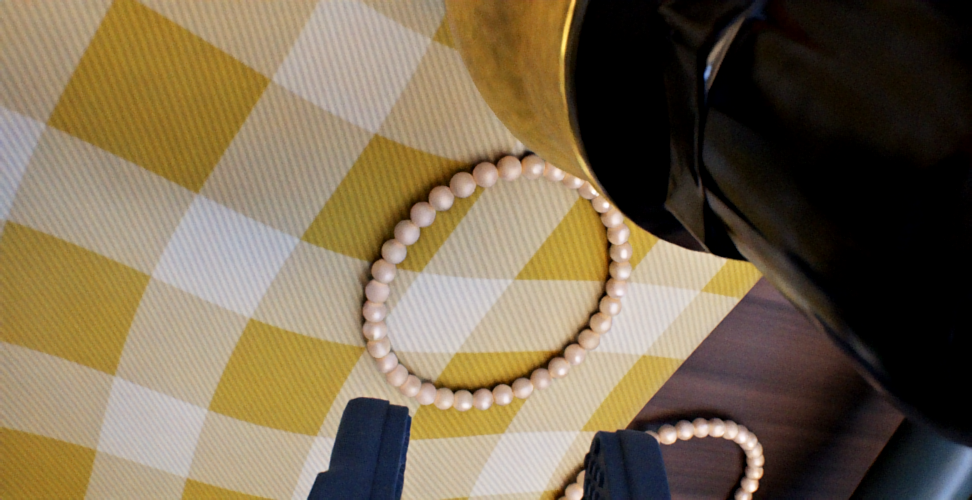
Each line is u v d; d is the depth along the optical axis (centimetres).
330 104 18.2
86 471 21.2
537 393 24.1
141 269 18.9
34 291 18.5
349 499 13.1
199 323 20.0
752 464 27.8
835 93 7.2
